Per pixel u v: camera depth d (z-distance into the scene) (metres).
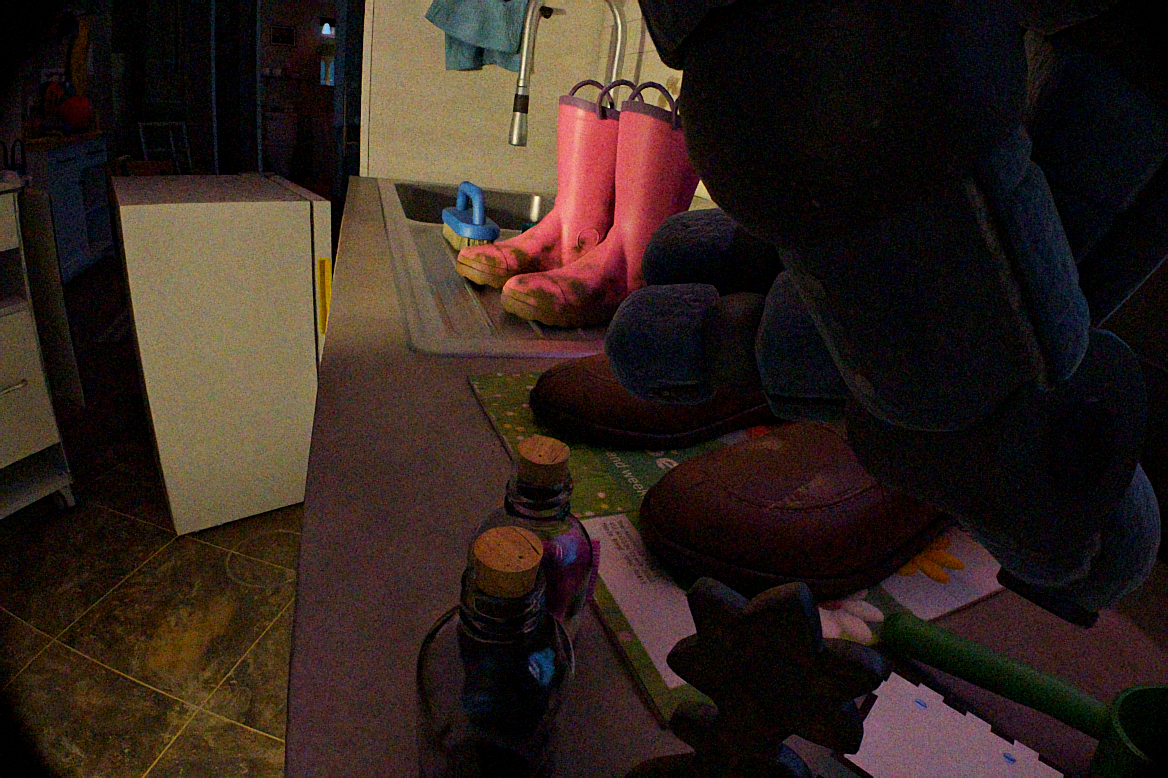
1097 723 0.181
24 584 1.176
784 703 0.072
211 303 1.269
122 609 1.196
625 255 0.613
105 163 3.910
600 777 0.181
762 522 0.261
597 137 0.655
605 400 0.363
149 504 1.524
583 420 0.362
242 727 1.023
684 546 0.262
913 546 0.296
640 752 0.192
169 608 1.231
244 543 1.466
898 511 0.279
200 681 1.088
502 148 1.522
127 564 1.316
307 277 1.396
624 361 0.083
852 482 0.280
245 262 1.285
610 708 0.206
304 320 1.435
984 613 0.278
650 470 0.352
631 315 0.084
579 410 0.362
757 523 0.261
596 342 0.551
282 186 1.514
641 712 0.206
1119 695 0.185
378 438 0.346
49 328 1.366
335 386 0.398
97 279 3.063
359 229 0.862
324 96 7.554
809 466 0.286
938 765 0.150
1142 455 0.422
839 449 0.294
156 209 1.117
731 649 0.075
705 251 0.088
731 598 0.075
